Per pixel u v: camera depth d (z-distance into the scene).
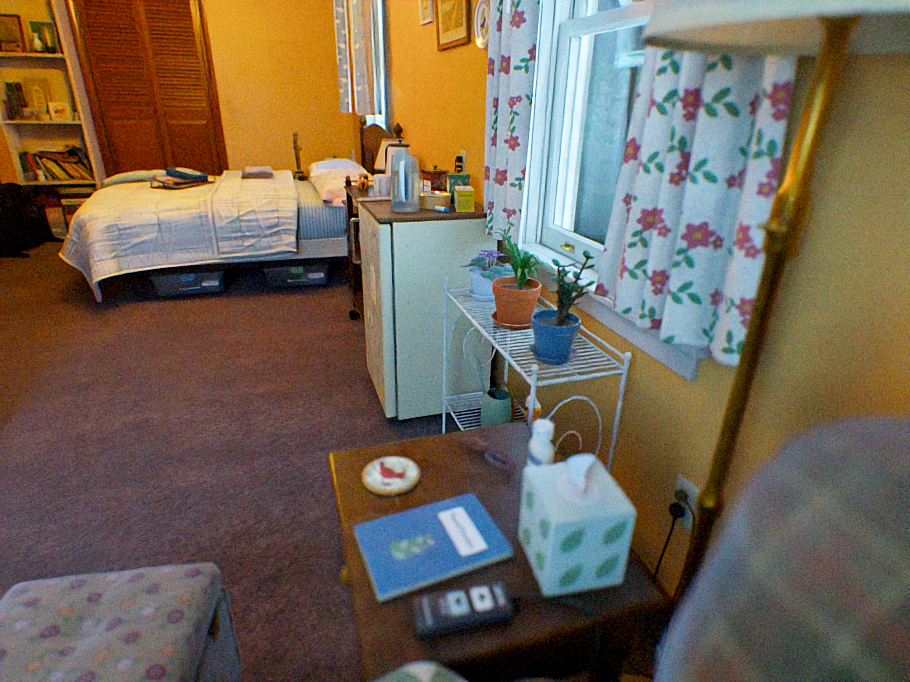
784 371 0.950
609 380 1.487
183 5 4.668
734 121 0.907
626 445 1.443
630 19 1.327
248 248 3.387
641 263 1.162
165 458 1.934
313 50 5.076
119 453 1.956
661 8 0.564
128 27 4.607
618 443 1.479
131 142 4.938
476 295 1.695
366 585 0.718
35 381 2.436
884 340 0.784
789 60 0.779
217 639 0.989
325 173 3.799
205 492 1.771
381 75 3.938
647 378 1.325
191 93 4.939
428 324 2.014
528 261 1.480
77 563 1.491
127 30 4.615
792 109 0.881
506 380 2.030
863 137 0.781
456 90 2.417
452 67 2.434
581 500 0.694
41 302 3.368
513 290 1.431
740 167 0.928
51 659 0.827
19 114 4.451
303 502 1.736
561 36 1.637
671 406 1.250
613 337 1.446
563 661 0.726
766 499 0.309
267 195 3.363
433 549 0.764
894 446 0.287
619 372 1.275
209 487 1.794
